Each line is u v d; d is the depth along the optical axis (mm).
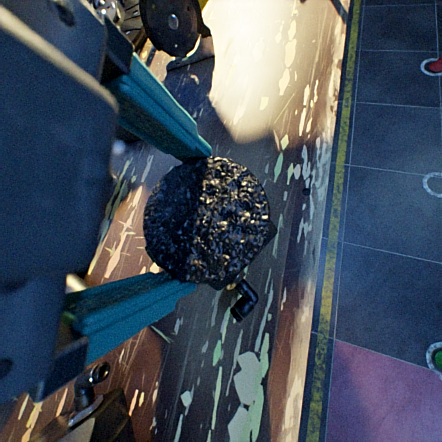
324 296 820
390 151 961
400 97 1039
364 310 785
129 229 181
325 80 197
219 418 130
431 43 1109
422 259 807
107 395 139
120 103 68
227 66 224
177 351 145
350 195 928
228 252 96
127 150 210
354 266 836
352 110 1060
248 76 215
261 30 233
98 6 264
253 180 105
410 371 709
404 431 666
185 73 231
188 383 138
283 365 133
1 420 150
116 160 208
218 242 98
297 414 124
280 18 234
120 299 71
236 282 126
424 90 1029
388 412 686
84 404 123
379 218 878
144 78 64
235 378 135
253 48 226
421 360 713
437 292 766
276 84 205
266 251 157
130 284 88
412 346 729
